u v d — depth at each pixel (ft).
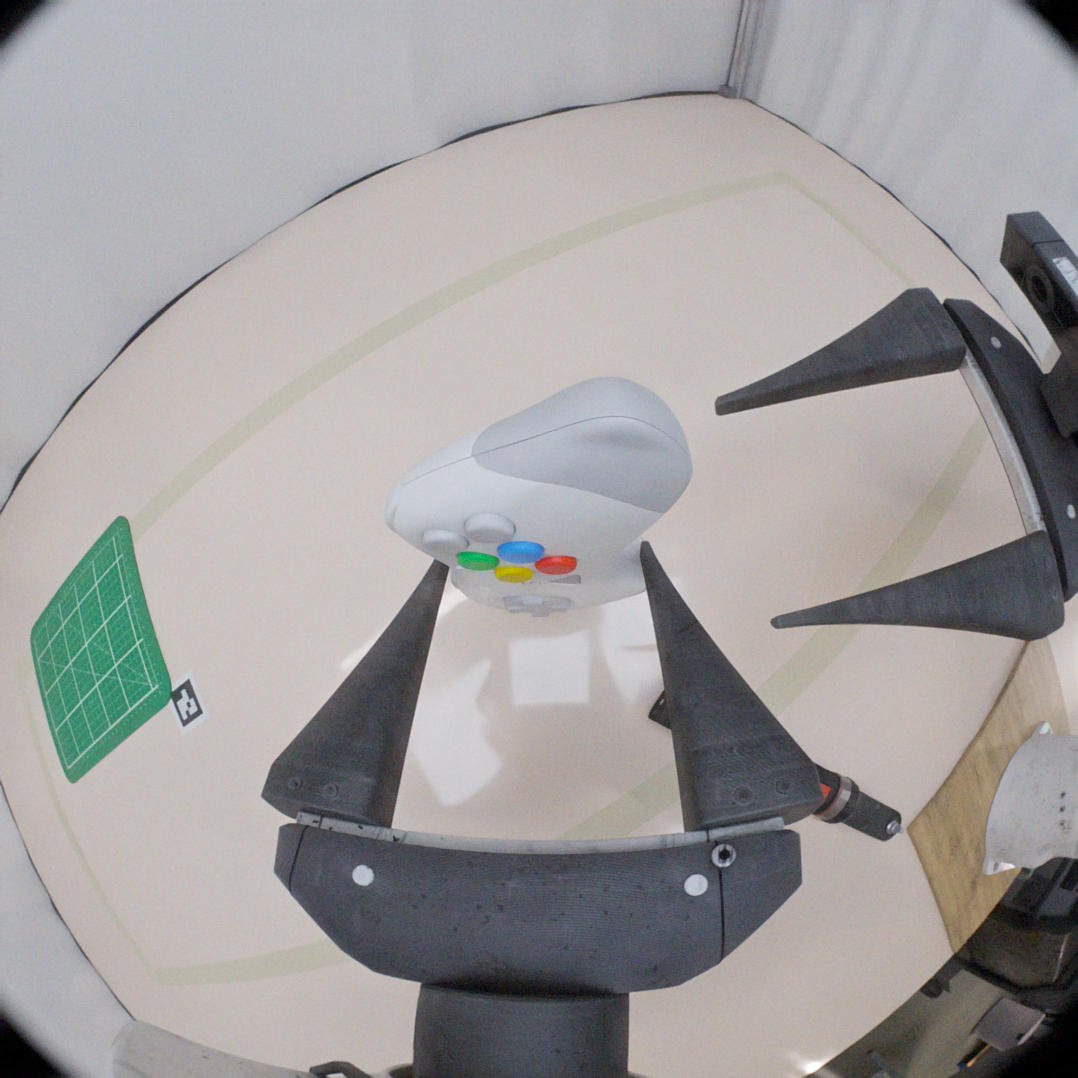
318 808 0.330
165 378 1.346
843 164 1.671
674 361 1.232
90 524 1.190
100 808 0.880
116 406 1.340
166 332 1.428
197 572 1.117
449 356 1.265
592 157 1.577
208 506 1.174
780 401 0.521
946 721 0.892
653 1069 0.608
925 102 0.887
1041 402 0.310
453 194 1.516
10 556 1.186
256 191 1.325
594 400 0.343
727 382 1.209
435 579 0.604
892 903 0.729
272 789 0.340
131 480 1.226
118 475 1.238
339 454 1.193
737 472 1.132
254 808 0.925
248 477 1.191
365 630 1.058
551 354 1.251
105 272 1.099
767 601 1.036
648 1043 0.662
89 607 1.087
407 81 1.231
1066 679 0.831
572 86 1.645
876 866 0.788
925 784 0.844
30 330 0.917
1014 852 0.540
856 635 0.995
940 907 0.656
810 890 0.798
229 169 1.142
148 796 0.915
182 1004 0.603
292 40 0.779
